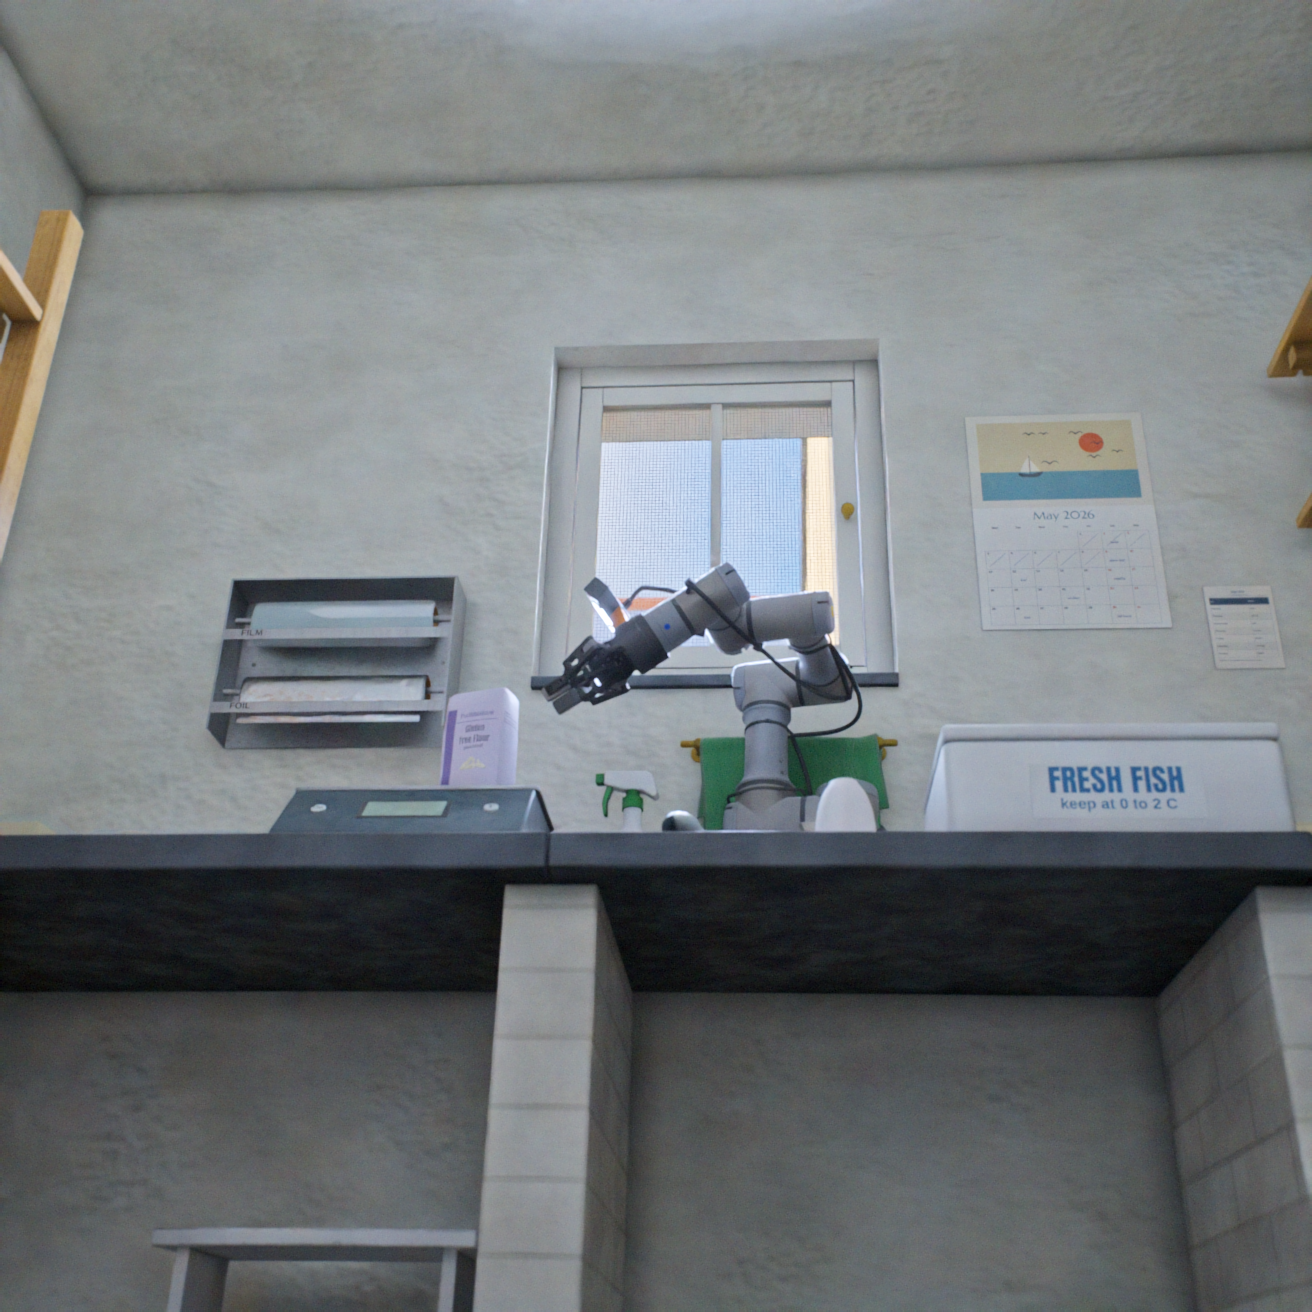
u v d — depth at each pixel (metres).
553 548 2.636
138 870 1.755
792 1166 2.083
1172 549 2.475
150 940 2.014
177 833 1.770
